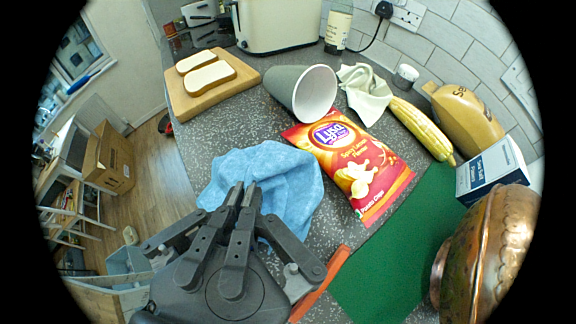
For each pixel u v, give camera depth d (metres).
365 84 0.276
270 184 0.165
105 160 0.755
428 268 0.133
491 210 0.067
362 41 0.391
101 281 0.200
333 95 0.227
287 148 0.172
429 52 0.247
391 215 0.178
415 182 0.202
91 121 0.836
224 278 0.057
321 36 0.492
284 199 0.175
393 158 0.164
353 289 0.132
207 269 0.066
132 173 1.096
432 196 0.186
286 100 0.203
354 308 0.120
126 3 0.466
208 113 0.261
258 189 0.140
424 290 0.118
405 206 0.180
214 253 0.076
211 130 0.241
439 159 0.206
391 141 0.240
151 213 0.967
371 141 0.179
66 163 0.755
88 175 0.599
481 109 0.153
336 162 0.175
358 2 0.300
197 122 0.250
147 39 0.868
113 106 1.026
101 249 0.704
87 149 0.712
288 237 0.089
